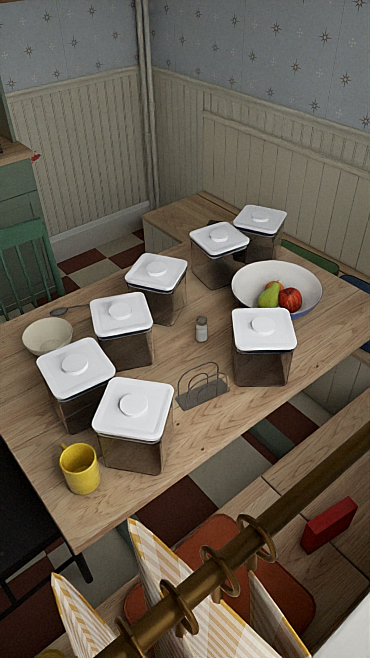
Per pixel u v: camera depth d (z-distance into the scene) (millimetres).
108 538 1780
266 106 2240
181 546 1256
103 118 2840
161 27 2579
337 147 2044
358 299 1608
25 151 2296
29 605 1612
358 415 1611
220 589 276
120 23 2612
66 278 3026
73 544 1012
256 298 1593
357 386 1917
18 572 1694
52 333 1480
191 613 235
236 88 2351
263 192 2495
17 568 1326
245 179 2559
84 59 2591
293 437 2096
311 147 2149
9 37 2306
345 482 1427
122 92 2830
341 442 1533
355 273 2219
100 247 3290
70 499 1090
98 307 1354
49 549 1753
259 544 264
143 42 2668
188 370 1257
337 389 2022
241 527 284
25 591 1646
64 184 2903
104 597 1627
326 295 1628
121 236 3383
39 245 2633
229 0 2153
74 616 335
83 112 2741
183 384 1342
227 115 2474
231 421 1244
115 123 2907
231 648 327
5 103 2263
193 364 1399
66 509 1072
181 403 1287
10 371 1394
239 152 2505
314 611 1130
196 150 2796
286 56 2049
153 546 327
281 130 2241
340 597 1191
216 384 1334
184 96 2673
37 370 1395
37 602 1619
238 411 1267
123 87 2817
